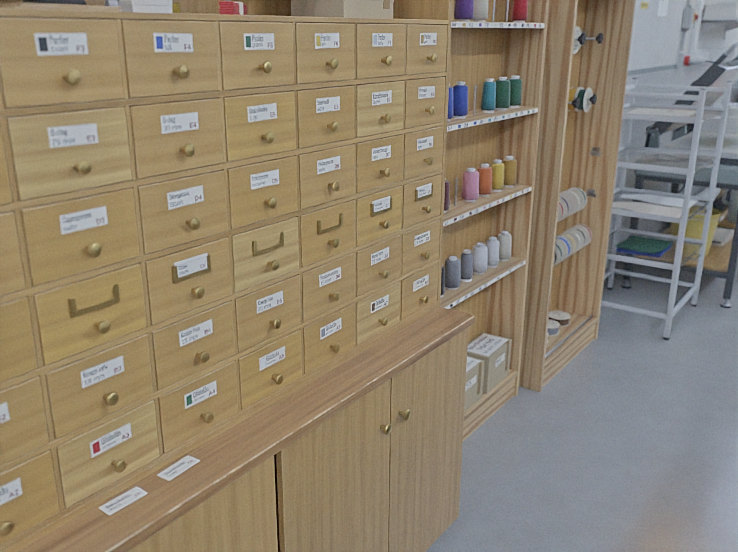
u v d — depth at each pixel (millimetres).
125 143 1130
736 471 2634
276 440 1414
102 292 1148
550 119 2851
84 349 1141
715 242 4612
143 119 1149
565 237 3344
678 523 2355
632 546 2249
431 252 1990
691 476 2602
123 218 1153
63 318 1100
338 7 1587
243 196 1361
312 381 1651
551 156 2887
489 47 2700
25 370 1066
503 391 3054
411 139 1798
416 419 1891
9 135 983
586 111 3341
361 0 1626
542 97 2847
